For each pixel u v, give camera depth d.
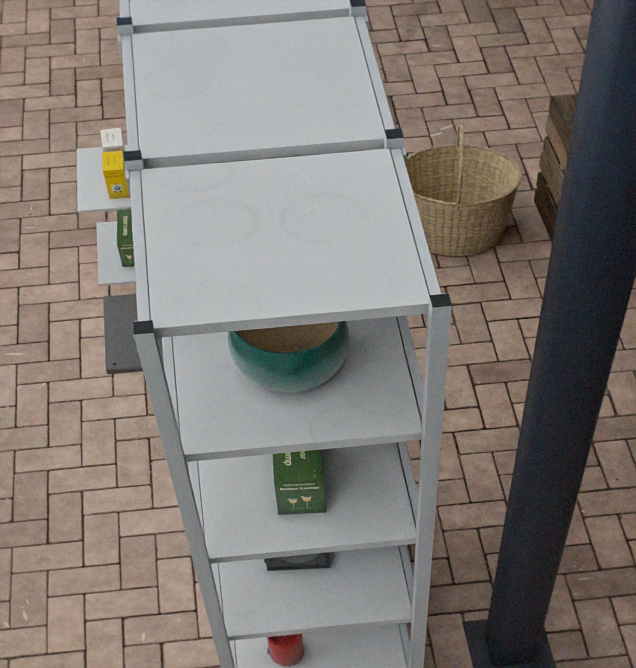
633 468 4.289
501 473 4.290
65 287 4.928
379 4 6.135
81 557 4.115
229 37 2.243
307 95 2.128
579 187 2.144
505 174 4.897
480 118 5.542
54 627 3.950
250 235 1.907
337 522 2.417
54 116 5.629
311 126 2.074
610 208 2.160
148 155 2.036
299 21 2.270
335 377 2.168
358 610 2.700
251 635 2.676
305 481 2.333
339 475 2.489
